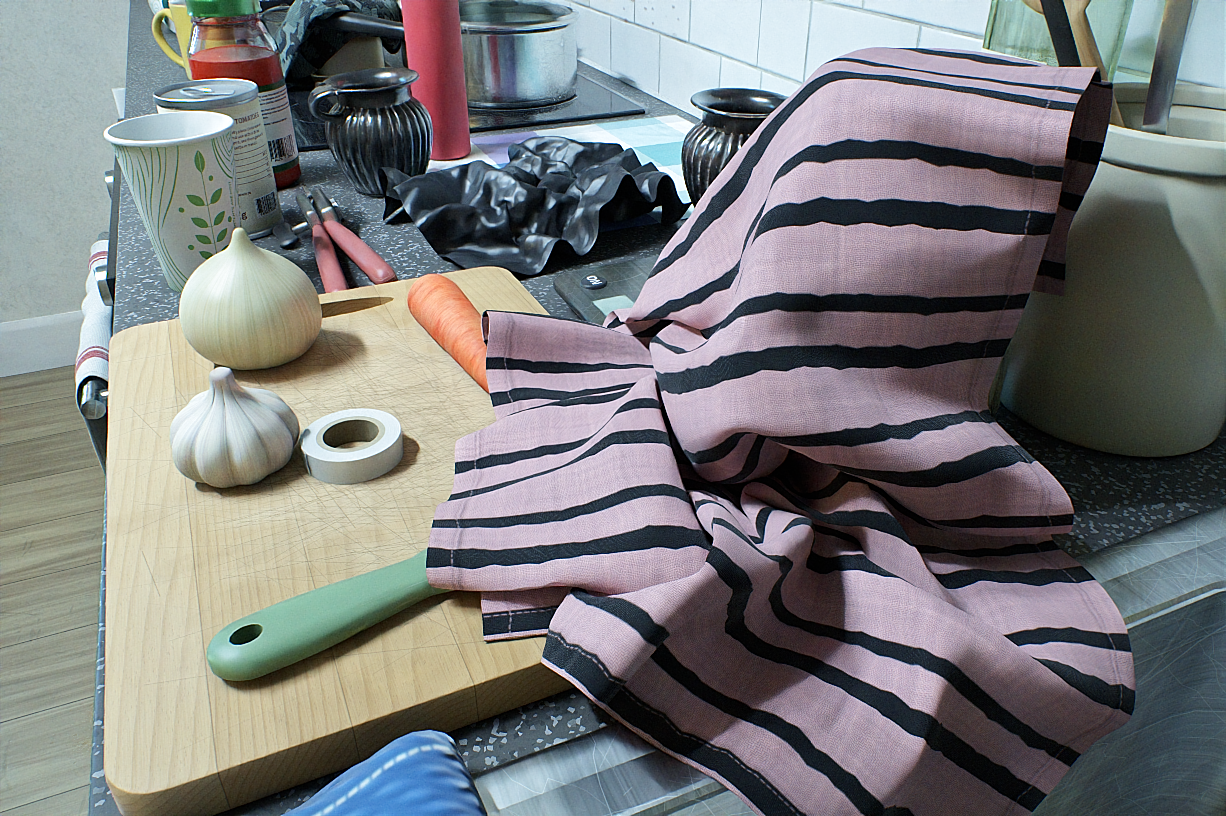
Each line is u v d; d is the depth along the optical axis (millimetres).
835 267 350
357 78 826
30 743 1410
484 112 1068
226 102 683
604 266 646
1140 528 426
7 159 2177
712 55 1018
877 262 348
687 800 304
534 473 403
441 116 897
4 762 1381
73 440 2130
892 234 346
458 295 530
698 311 448
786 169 363
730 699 334
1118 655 363
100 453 964
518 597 349
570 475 383
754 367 351
